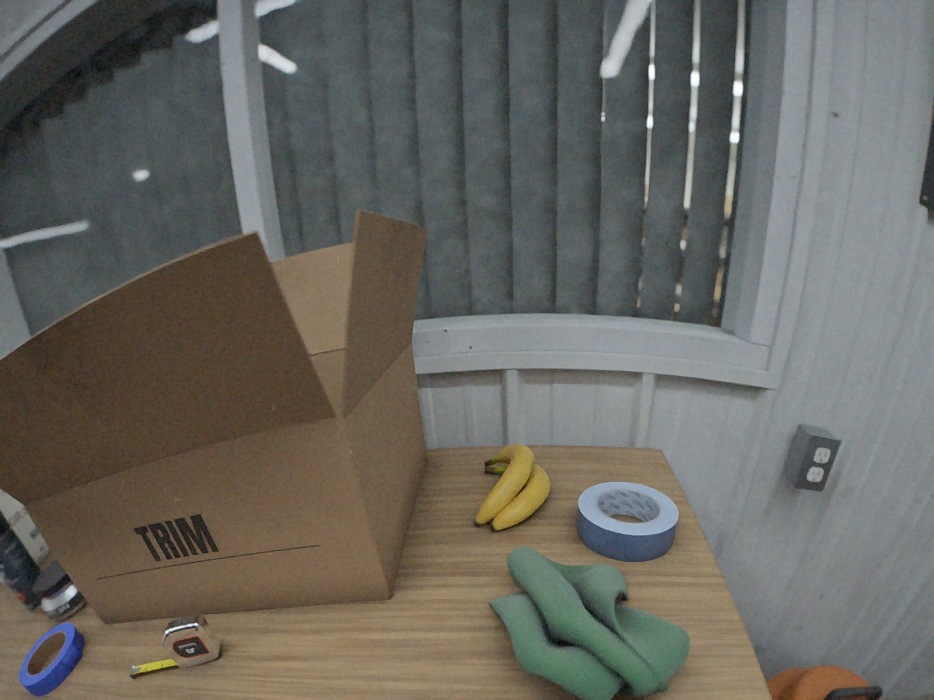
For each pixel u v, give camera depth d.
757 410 0.691
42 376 0.179
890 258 0.446
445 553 0.522
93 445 0.264
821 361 0.613
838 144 0.327
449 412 0.723
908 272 0.443
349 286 0.245
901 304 0.488
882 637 1.149
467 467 0.676
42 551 0.580
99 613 0.432
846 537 0.898
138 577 0.402
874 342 0.566
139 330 0.188
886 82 0.216
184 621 0.370
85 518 0.331
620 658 0.335
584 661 0.341
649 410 0.701
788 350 0.592
